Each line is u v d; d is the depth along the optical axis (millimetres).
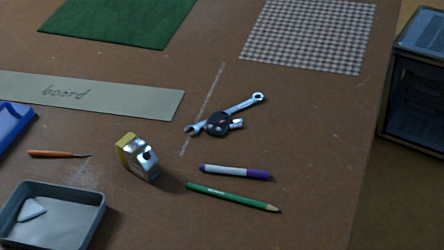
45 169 973
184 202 885
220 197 879
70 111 1076
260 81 1073
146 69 1142
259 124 990
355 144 930
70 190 900
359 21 1172
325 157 917
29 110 1063
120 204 897
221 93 1061
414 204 1878
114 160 969
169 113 1035
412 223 1826
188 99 1060
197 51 1165
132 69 1147
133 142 903
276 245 809
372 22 1165
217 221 851
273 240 815
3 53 1244
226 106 1034
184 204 882
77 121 1053
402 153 2042
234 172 905
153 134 1003
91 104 1080
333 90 1031
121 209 890
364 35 1136
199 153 957
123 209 889
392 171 1988
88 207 895
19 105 1076
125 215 880
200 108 1038
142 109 1052
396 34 2547
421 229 1806
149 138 997
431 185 1925
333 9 1215
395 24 1152
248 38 1175
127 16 1288
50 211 899
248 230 833
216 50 1160
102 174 948
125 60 1172
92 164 968
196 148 966
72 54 1210
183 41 1197
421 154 2028
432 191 1907
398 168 1995
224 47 1164
